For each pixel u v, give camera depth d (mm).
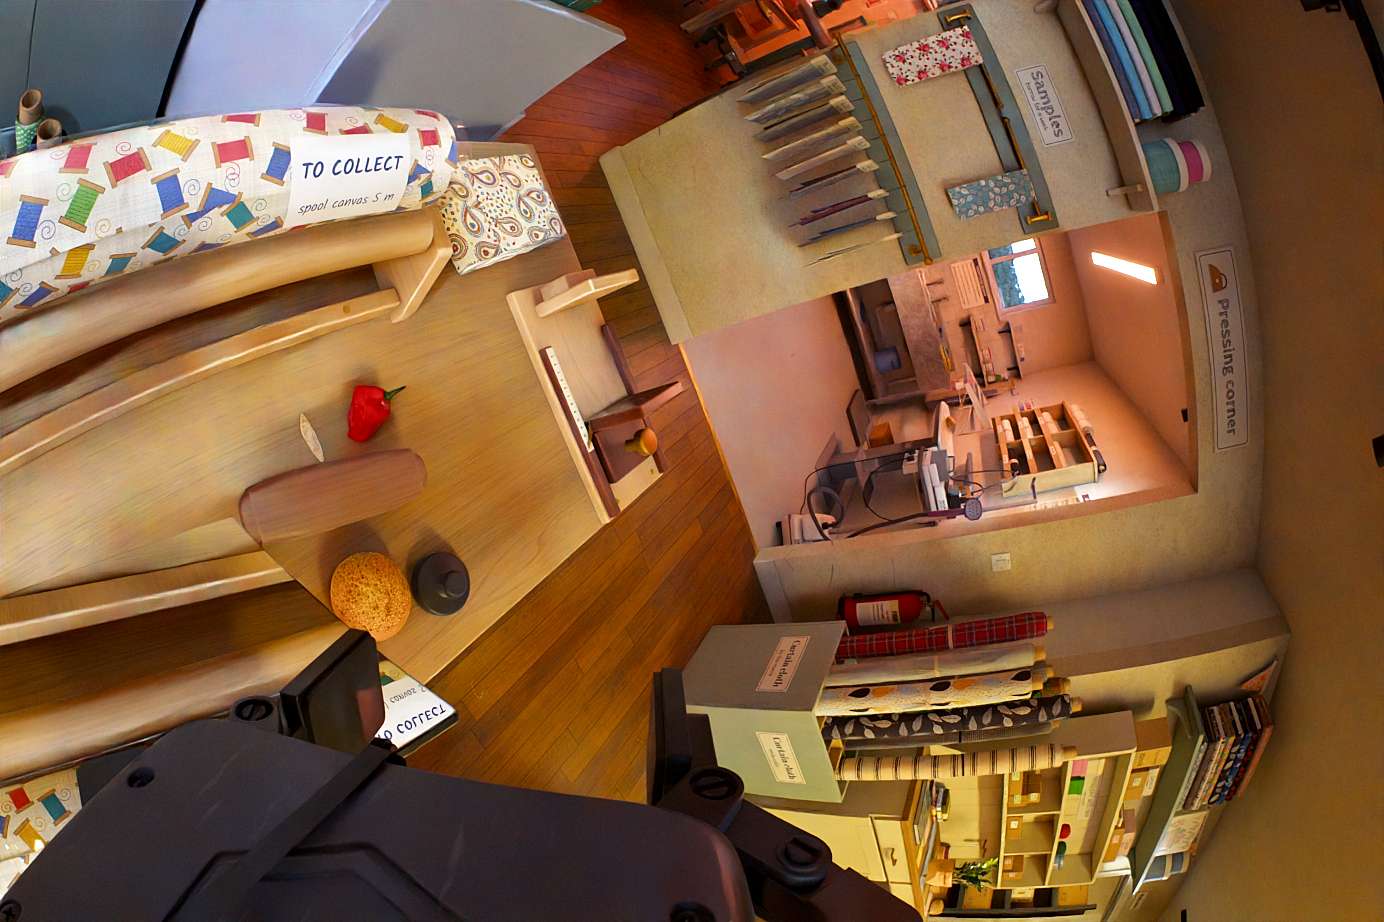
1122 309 3062
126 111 508
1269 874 759
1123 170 1276
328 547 393
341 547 403
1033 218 1514
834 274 2000
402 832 55
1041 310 4553
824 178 1634
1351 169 438
